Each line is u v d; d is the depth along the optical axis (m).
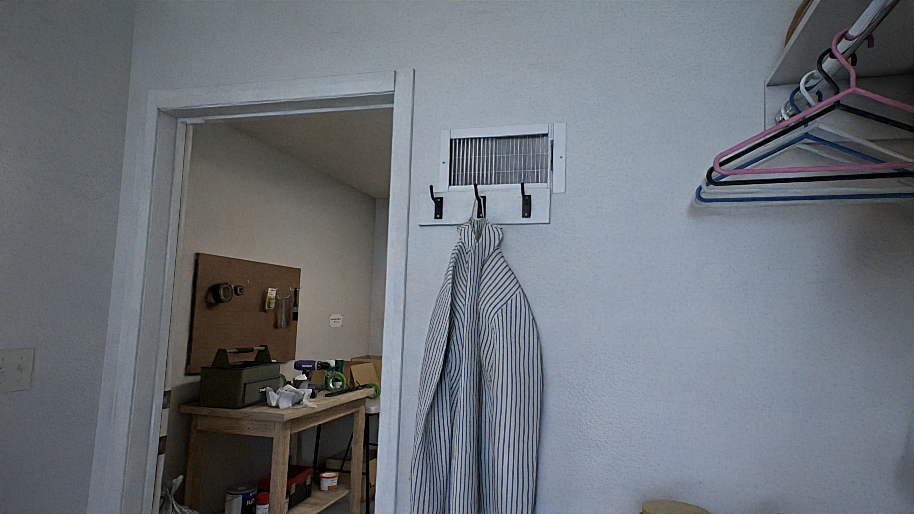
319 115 1.840
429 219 1.541
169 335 1.894
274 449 2.837
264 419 2.825
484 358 1.391
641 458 1.351
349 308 4.803
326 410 3.274
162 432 1.872
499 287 1.395
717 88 1.390
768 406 1.290
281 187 3.838
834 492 1.241
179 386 2.975
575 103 1.482
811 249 1.299
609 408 1.382
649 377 1.364
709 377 1.329
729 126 1.374
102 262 1.803
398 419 1.511
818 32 1.095
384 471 1.506
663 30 1.440
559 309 1.439
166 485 2.628
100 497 1.760
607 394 1.386
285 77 1.737
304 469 3.465
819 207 1.304
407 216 1.565
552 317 1.441
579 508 1.377
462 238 1.432
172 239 1.888
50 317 1.647
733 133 1.370
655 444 1.346
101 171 1.799
